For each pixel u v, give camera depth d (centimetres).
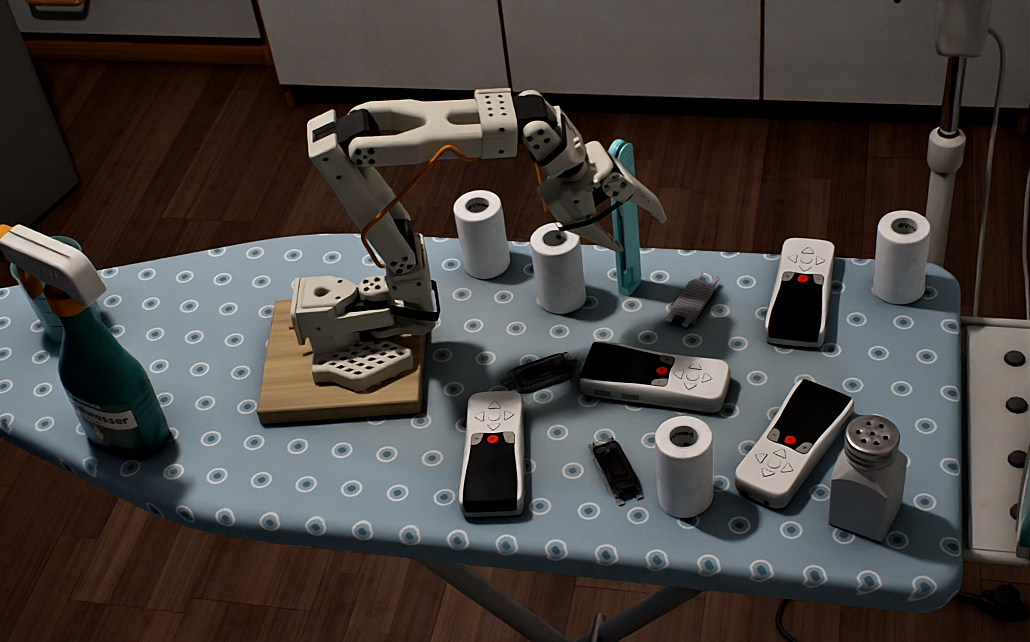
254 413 131.7
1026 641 206.2
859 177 280.0
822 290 132.1
